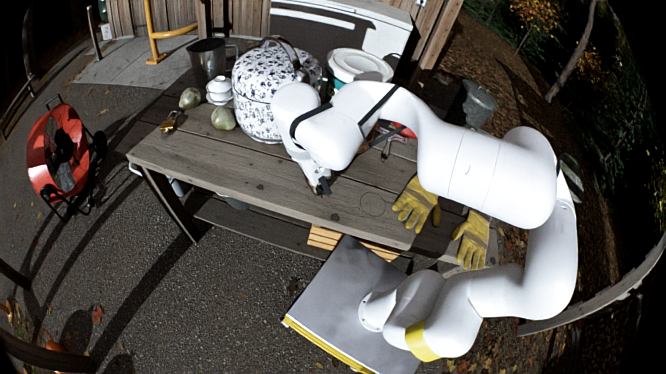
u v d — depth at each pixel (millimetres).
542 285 181
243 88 542
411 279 471
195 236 1257
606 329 777
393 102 317
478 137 214
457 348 285
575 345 1122
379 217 637
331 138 307
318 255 1141
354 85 331
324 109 322
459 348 285
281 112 330
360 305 684
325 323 652
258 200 611
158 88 1951
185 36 2613
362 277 741
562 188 217
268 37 536
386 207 657
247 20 2406
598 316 1049
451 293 347
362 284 729
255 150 691
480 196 213
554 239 189
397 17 1603
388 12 1647
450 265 756
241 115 624
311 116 320
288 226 1192
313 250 1149
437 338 305
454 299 333
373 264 768
